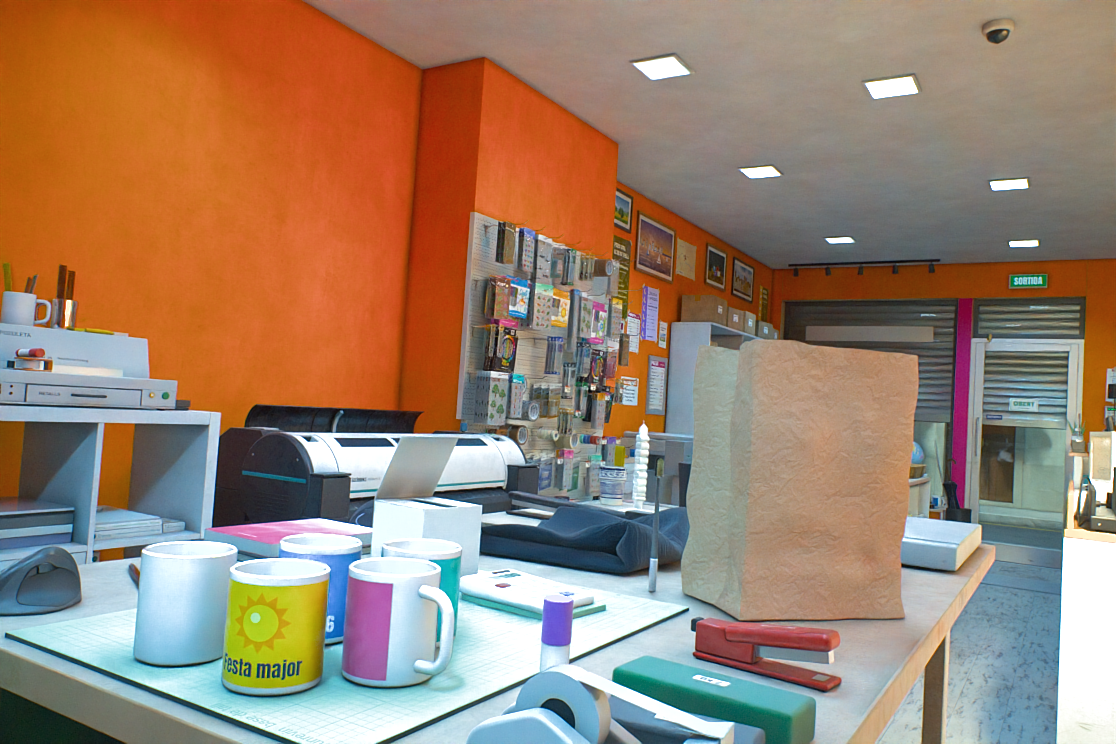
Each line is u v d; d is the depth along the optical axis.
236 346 3.449
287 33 3.621
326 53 3.810
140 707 0.666
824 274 9.160
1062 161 5.173
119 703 0.680
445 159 4.240
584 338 4.850
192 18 3.235
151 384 2.480
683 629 1.008
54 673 0.731
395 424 3.854
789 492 1.081
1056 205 6.155
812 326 9.341
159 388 2.503
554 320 4.457
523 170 4.471
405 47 4.107
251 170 3.485
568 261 4.635
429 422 4.172
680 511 1.513
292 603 0.691
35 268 2.776
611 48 3.970
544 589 1.052
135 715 0.668
